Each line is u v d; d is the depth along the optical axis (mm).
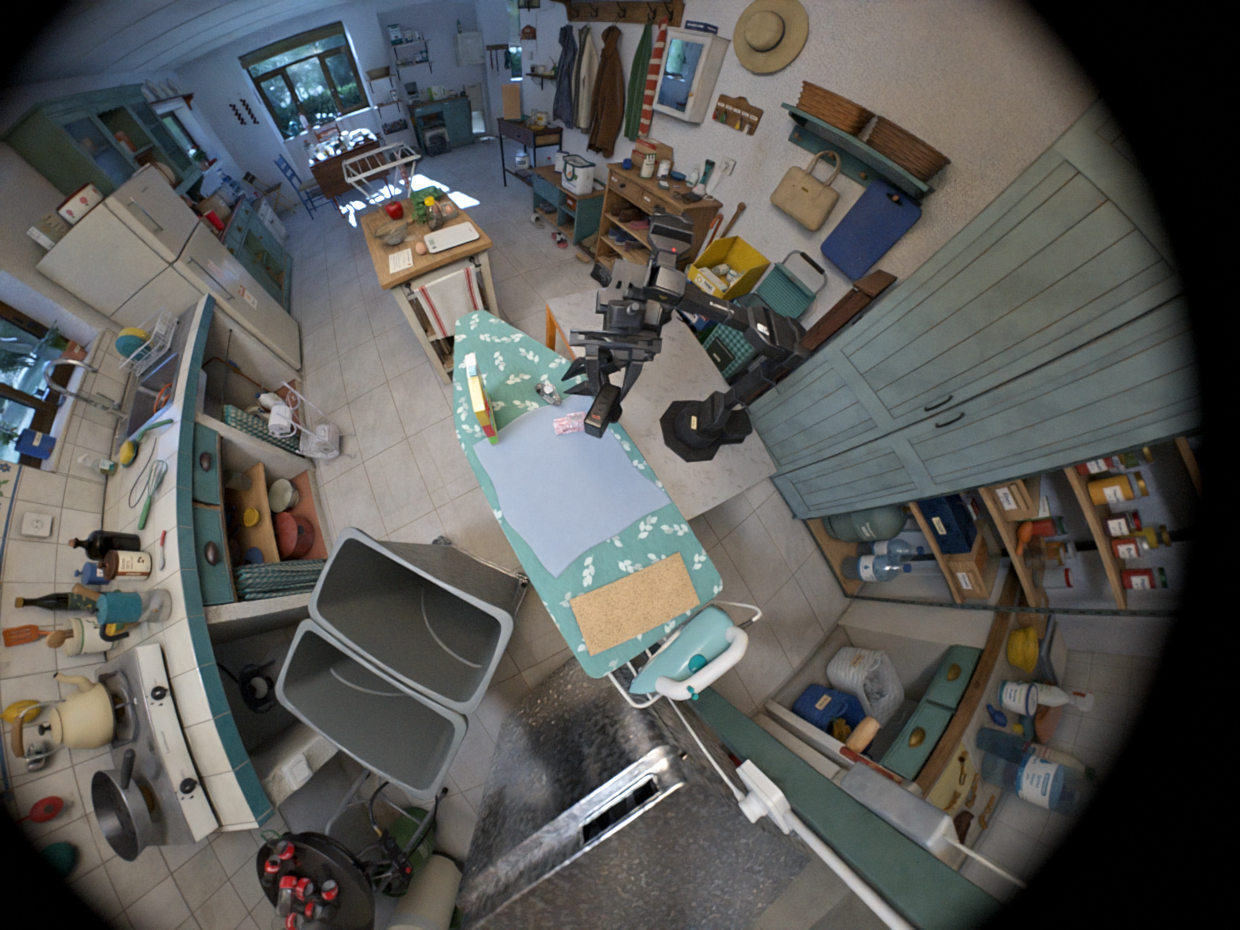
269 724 776
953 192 406
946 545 674
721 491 739
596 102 1346
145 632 418
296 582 1022
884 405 759
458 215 1134
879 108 441
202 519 674
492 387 741
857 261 825
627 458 672
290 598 904
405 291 1069
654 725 528
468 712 481
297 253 2506
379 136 3048
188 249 847
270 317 1559
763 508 1497
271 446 1221
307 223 2799
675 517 622
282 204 2775
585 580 575
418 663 581
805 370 1033
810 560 1370
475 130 3834
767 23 460
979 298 357
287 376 1685
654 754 438
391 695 689
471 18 2070
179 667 403
